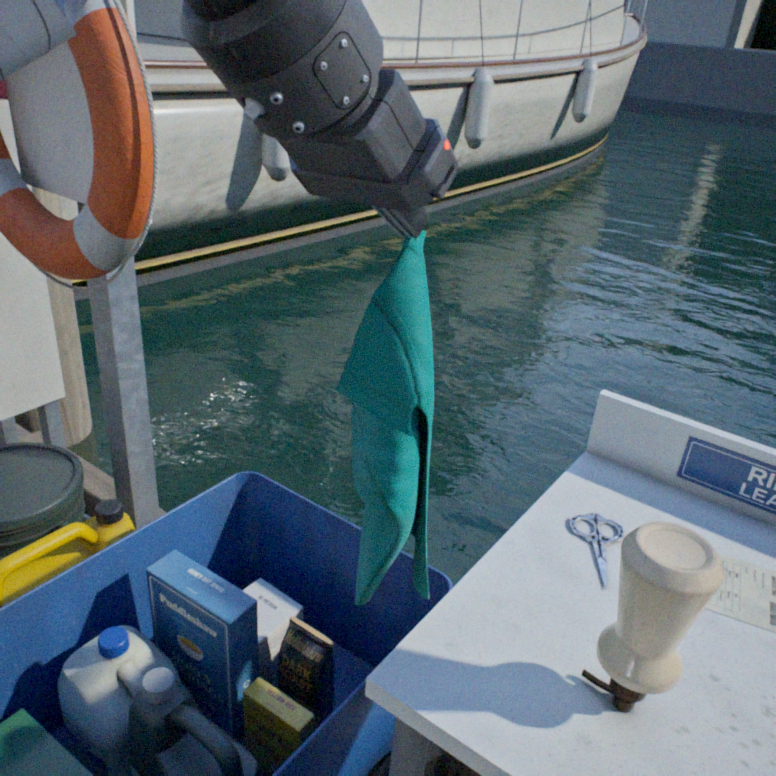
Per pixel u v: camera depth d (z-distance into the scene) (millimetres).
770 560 798
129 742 983
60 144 1330
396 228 517
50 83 1283
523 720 592
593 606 714
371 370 557
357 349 558
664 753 574
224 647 1105
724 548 810
